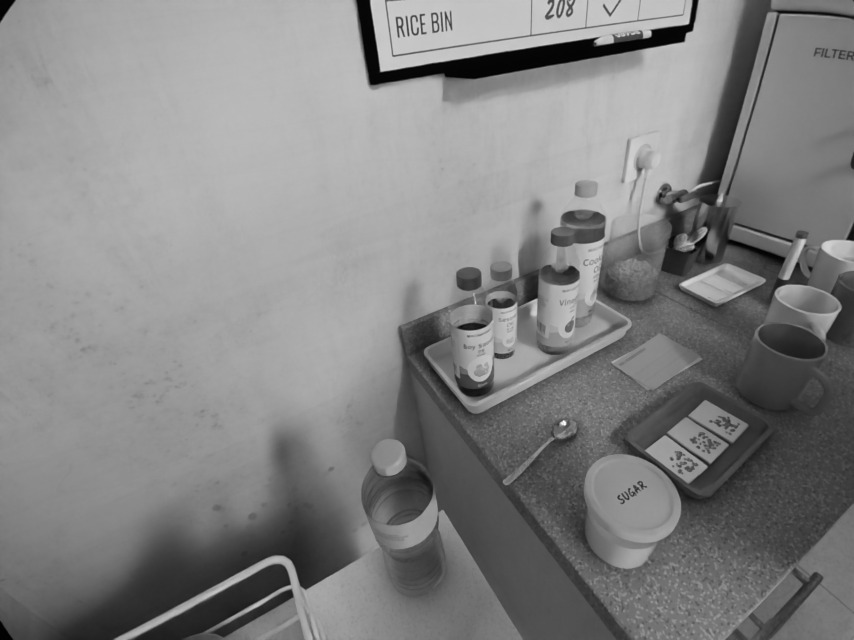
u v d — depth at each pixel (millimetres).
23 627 590
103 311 490
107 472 586
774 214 835
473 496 697
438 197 642
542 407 617
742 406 551
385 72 507
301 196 541
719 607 391
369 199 589
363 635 405
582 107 694
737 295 771
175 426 605
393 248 646
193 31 412
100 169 427
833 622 1027
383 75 507
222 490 703
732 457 514
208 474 674
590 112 708
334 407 739
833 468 489
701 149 907
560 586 498
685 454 518
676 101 798
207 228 504
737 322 723
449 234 685
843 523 1227
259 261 554
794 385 532
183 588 766
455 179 641
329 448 780
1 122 372
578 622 487
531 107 646
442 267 710
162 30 400
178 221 485
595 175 784
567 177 752
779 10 713
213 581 796
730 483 490
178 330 544
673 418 571
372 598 431
